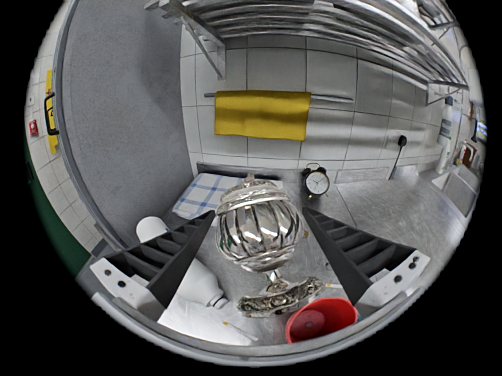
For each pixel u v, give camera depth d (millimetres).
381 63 338
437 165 334
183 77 463
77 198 380
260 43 395
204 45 416
